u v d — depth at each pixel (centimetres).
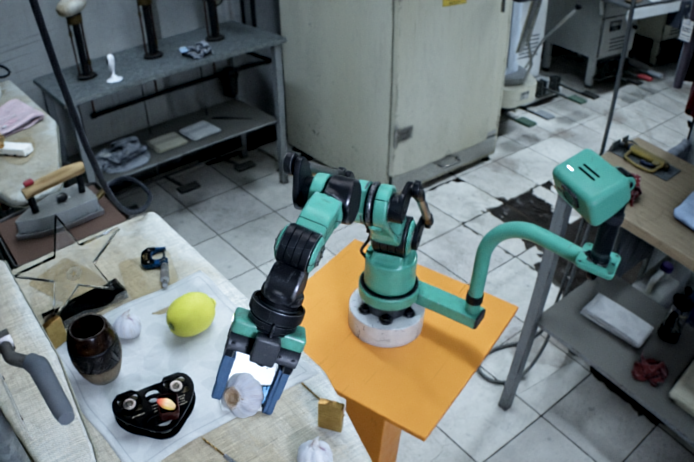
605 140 161.8
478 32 258.3
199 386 100.8
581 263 77.1
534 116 368.5
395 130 265.5
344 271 128.6
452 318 105.4
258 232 292.8
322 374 100.3
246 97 346.3
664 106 381.1
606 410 196.3
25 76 271.8
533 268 256.3
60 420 40.1
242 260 277.8
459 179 315.5
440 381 104.3
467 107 284.4
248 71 336.5
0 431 49.9
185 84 290.0
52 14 260.6
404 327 108.4
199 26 304.2
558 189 71.6
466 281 253.5
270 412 67.5
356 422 134.0
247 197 317.1
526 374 213.0
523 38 305.1
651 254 219.1
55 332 108.7
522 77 323.4
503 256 263.6
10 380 81.6
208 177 336.6
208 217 306.6
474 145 309.2
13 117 193.5
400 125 266.9
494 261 261.6
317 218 60.8
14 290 96.5
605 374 157.0
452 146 295.2
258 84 345.2
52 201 144.3
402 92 255.6
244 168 306.9
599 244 75.0
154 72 247.9
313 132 322.9
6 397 79.4
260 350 61.4
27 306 93.5
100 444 94.0
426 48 247.7
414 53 245.9
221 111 312.7
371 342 111.8
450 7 240.6
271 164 340.9
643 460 179.0
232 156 353.8
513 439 193.5
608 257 75.8
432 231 281.5
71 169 139.6
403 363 108.3
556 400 202.7
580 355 163.2
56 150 173.8
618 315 168.6
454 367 106.3
